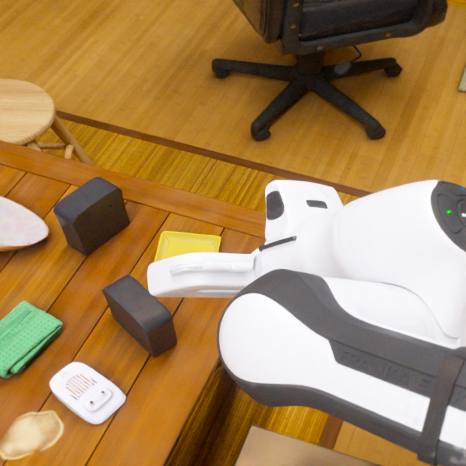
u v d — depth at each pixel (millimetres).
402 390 303
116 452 769
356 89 2201
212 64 2157
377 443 1479
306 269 486
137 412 799
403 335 320
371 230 430
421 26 1651
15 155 1049
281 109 2031
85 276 915
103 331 864
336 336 336
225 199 1897
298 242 493
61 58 2258
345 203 1901
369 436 1488
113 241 952
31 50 2279
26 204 989
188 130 2063
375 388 314
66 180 1020
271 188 549
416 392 295
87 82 2187
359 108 2014
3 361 800
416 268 417
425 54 2323
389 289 420
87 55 2271
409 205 412
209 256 538
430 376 293
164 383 823
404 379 301
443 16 1713
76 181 1019
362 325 334
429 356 298
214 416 1507
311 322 350
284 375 357
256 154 2008
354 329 332
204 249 942
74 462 761
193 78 2213
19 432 780
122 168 1960
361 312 372
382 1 1633
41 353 843
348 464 805
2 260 927
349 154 2018
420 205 405
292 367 353
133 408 802
